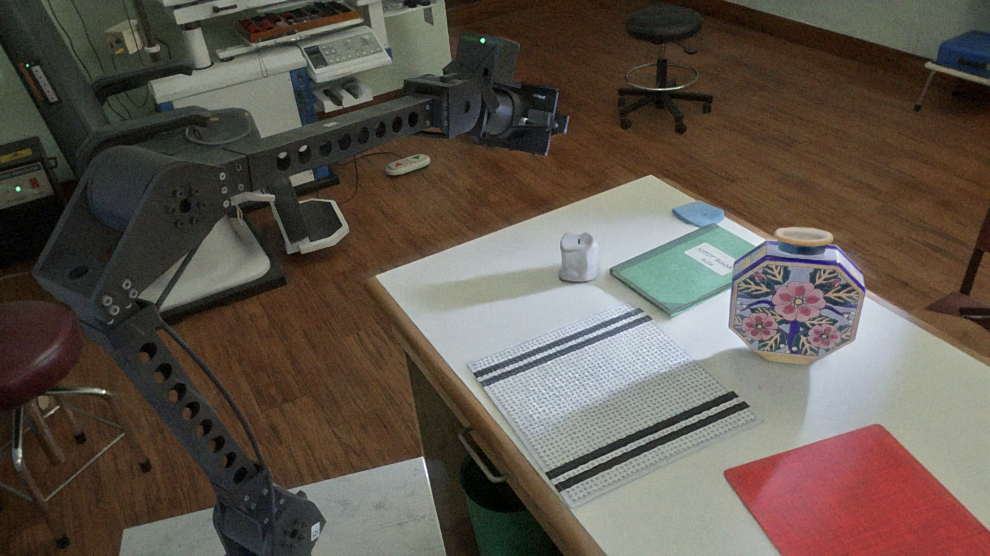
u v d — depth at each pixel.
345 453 2.211
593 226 1.655
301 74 3.296
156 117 2.444
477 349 1.357
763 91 4.027
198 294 2.821
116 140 2.419
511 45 0.977
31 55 2.311
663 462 1.113
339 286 2.898
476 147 3.772
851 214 3.004
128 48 2.993
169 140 2.750
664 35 3.494
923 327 1.306
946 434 1.116
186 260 0.682
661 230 1.619
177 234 0.627
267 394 2.442
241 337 2.694
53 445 2.083
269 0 3.124
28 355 1.832
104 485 2.190
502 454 1.161
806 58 4.346
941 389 1.188
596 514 1.054
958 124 3.540
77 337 1.944
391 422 2.296
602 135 3.763
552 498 1.082
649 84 4.233
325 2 3.494
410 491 1.070
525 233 1.655
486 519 1.698
